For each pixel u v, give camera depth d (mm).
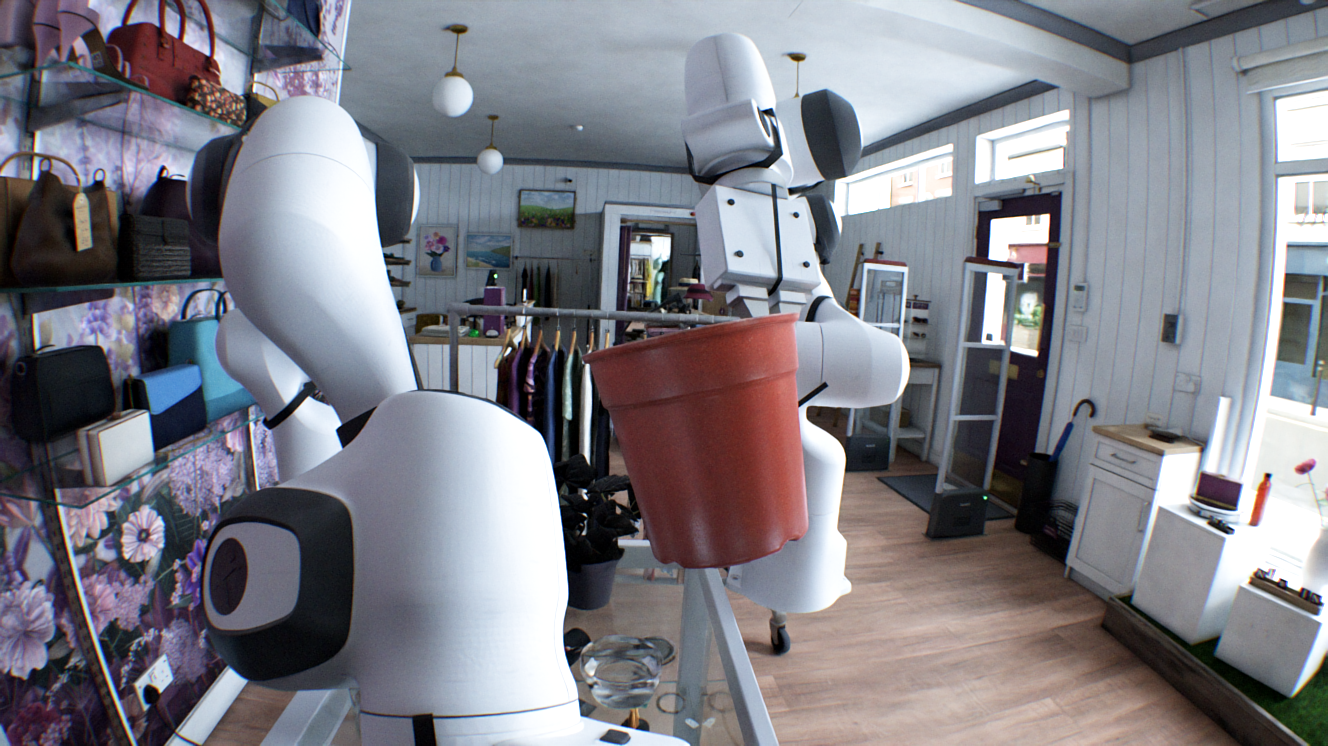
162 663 1116
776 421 385
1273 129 1679
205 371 1156
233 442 1594
